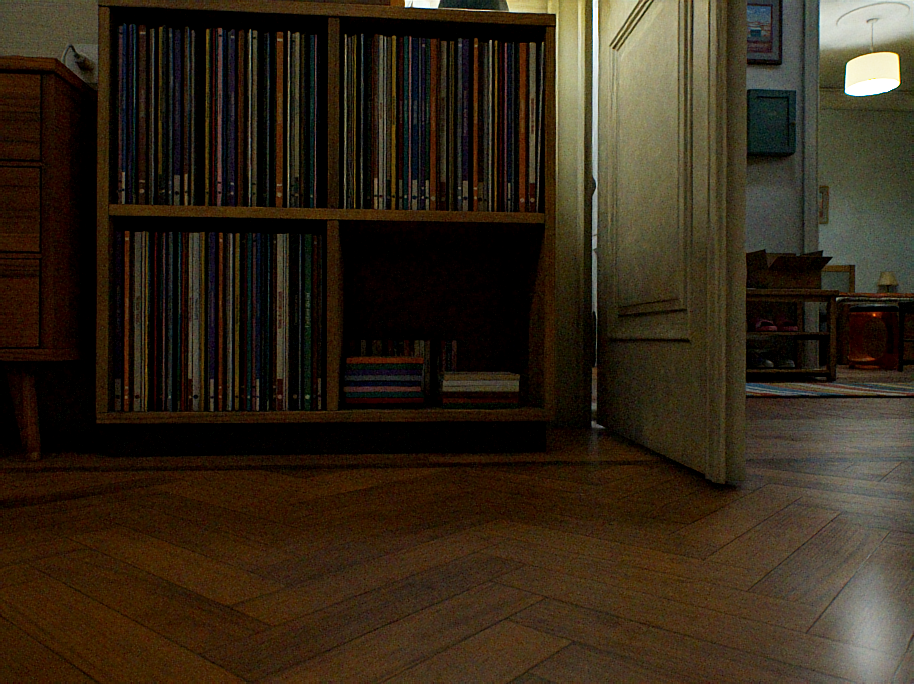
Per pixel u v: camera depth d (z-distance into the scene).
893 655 0.478
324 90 1.375
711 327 1.014
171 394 1.245
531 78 1.308
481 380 1.323
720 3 0.996
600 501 0.924
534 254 1.388
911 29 6.345
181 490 0.980
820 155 7.995
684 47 1.170
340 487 1.004
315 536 0.757
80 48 1.544
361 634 0.508
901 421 1.837
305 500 0.923
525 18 1.291
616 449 1.356
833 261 8.008
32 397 1.206
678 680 0.442
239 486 1.008
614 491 0.985
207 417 1.241
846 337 5.799
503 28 1.306
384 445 1.296
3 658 0.468
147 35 1.249
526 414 1.292
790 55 3.973
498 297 1.653
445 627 0.521
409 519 0.829
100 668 0.455
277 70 1.267
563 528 0.793
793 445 1.416
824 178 7.999
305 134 1.270
